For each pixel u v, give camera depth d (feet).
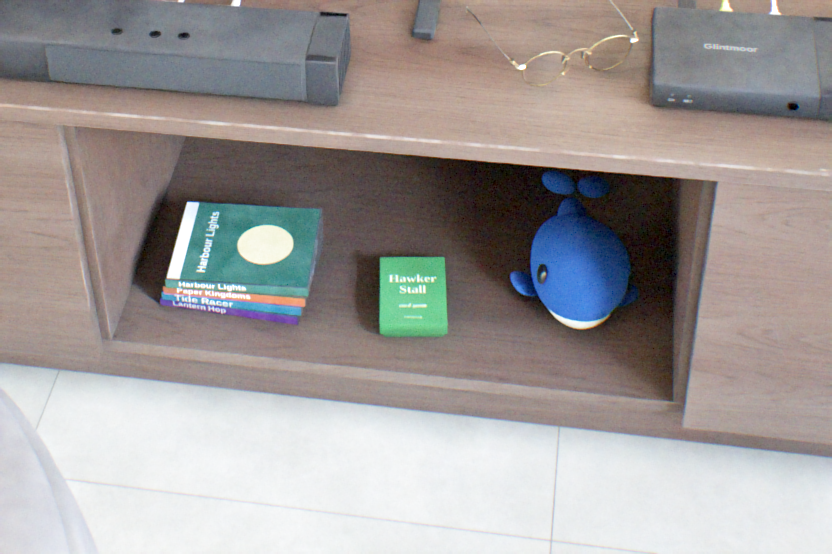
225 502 5.851
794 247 5.165
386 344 6.088
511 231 6.543
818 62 5.176
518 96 5.286
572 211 6.285
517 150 5.085
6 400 3.433
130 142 6.236
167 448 6.061
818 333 5.371
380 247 6.507
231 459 6.005
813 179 4.935
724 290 5.334
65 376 6.371
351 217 6.656
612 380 5.894
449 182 6.798
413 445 6.015
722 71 5.163
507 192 6.731
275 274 6.159
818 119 5.119
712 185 5.160
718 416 5.702
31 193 5.670
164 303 6.293
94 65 5.358
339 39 5.271
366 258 6.460
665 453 5.929
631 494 5.792
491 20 5.628
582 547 5.625
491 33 5.568
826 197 5.018
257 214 6.433
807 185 4.953
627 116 5.177
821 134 5.061
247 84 5.284
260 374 6.189
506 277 6.338
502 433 6.040
